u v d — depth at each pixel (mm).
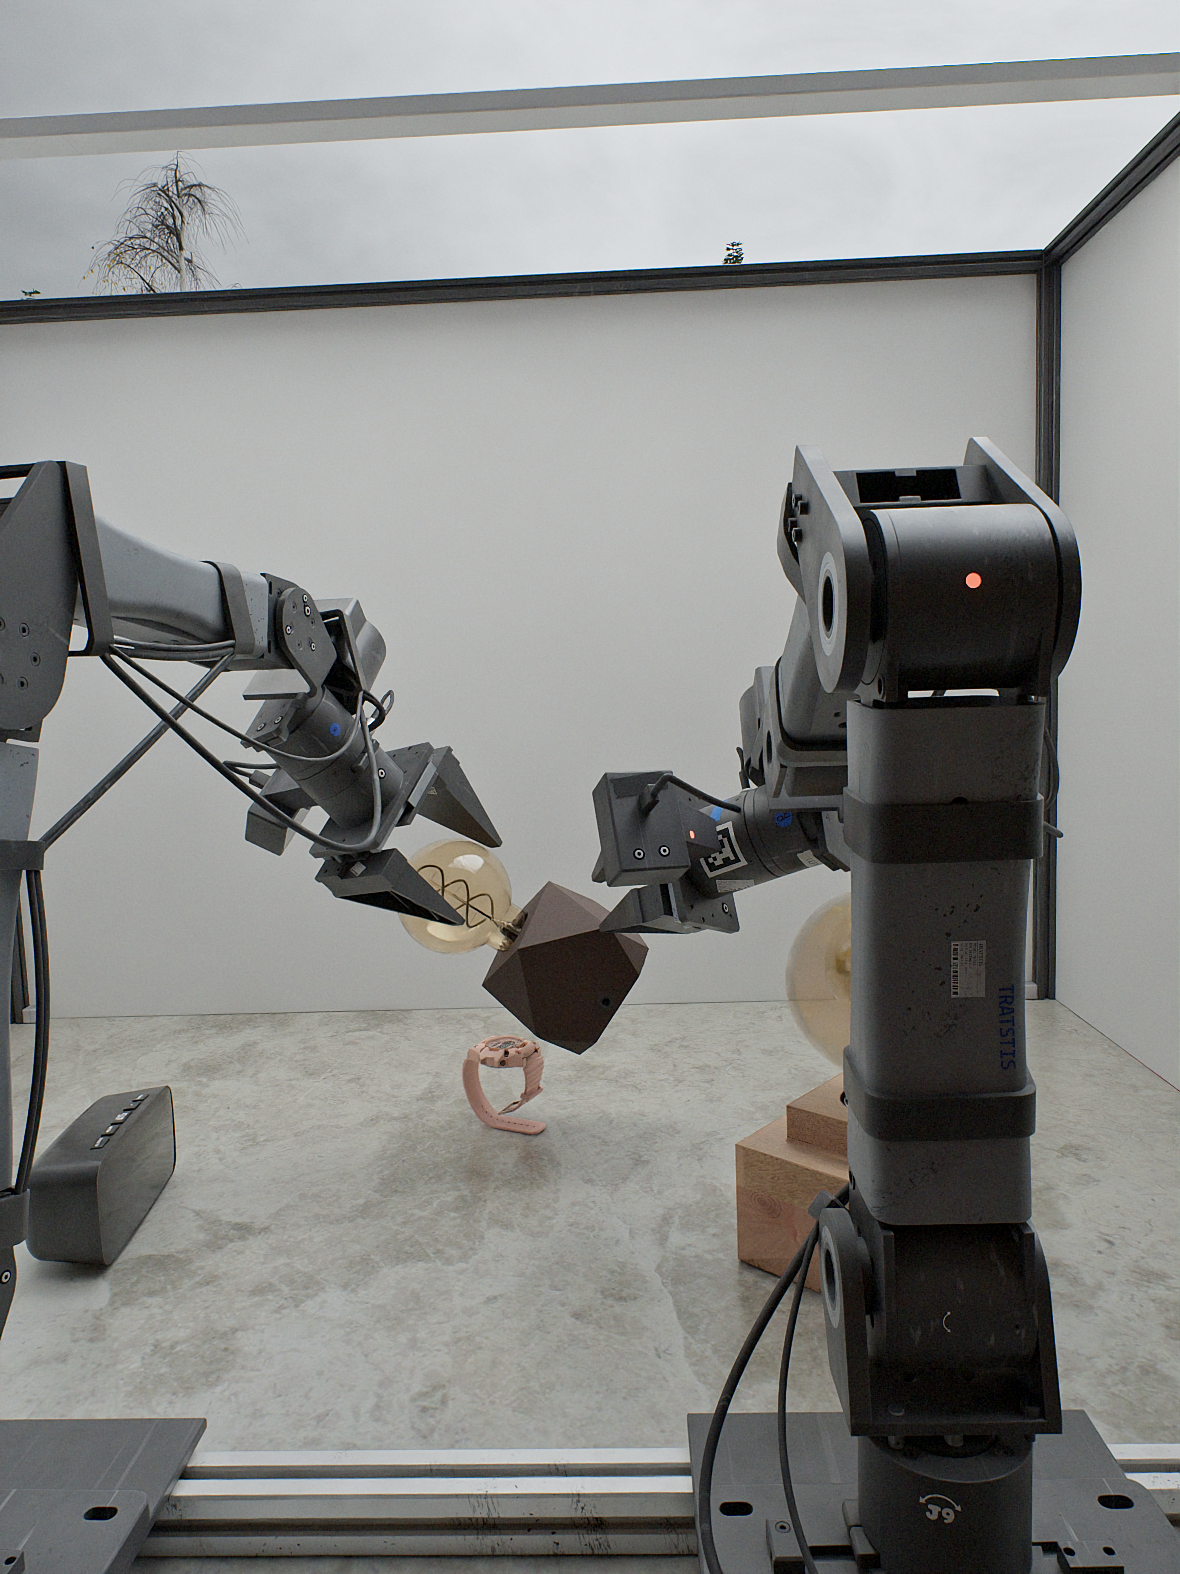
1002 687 382
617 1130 925
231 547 1242
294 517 1236
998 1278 392
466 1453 501
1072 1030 1136
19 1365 628
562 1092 1015
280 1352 632
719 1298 671
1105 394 1068
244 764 847
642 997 1279
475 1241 750
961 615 353
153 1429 517
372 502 1232
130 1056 1159
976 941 388
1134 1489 445
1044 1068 1032
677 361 1204
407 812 787
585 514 1225
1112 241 1043
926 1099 387
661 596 1231
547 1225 768
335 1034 1209
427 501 1229
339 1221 785
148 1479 484
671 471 1216
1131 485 1020
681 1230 755
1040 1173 820
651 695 1243
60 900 1292
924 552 354
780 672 561
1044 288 1164
